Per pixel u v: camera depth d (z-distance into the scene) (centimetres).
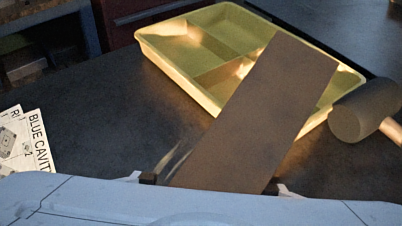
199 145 19.7
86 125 40.5
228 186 18.6
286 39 21.4
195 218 8.7
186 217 8.8
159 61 47.1
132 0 153.8
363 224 11.7
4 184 12.6
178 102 43.6
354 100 35.1
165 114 41.9
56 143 38.2
